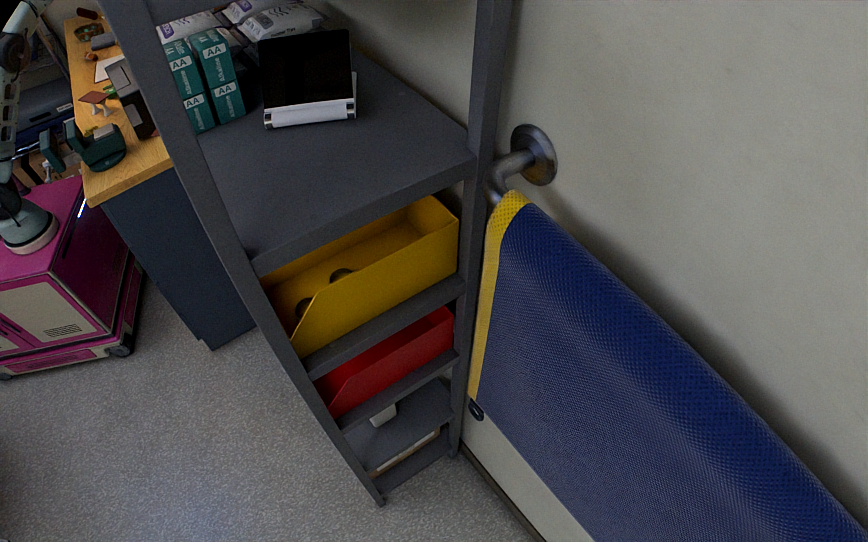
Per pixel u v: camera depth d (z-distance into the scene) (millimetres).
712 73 300
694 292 431
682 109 340
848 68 219
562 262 420
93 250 1458
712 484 370
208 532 1336
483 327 619
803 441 387
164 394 1603
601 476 549
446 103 614
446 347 935
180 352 1717
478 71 447
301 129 545
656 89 350
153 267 1284
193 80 476
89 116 1210
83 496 1325
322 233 460
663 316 484
